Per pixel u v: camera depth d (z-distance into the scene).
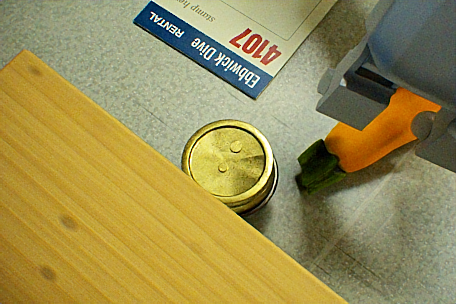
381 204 0.554
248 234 0.287
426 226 0.547
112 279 0.282
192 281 0.281
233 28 0.604
